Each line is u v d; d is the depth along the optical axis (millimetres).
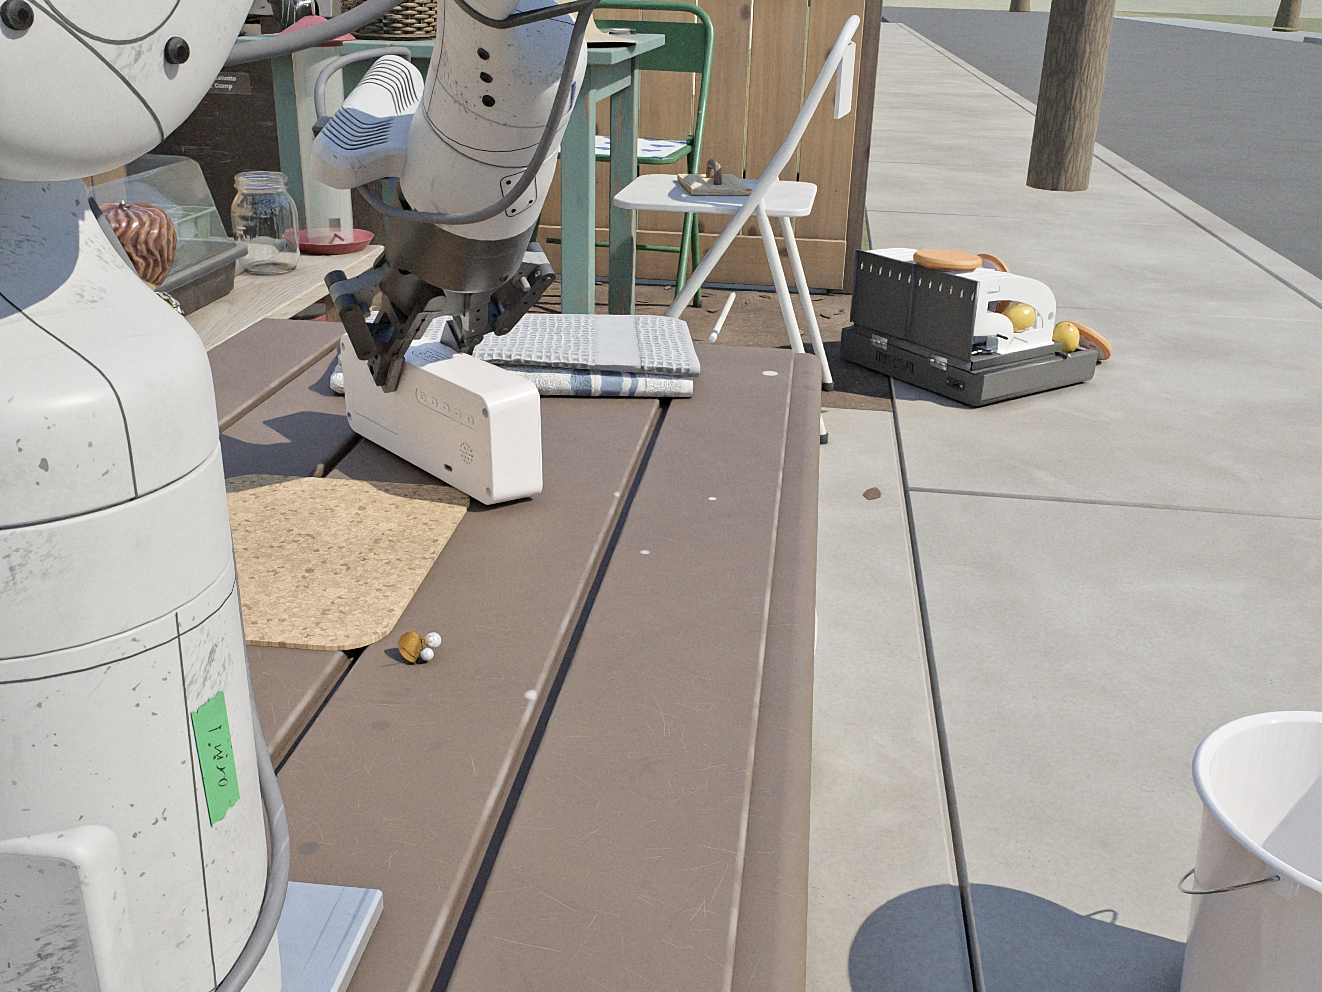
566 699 541
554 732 518
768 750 524
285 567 646
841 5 3370
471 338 759
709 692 550
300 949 387
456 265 650
